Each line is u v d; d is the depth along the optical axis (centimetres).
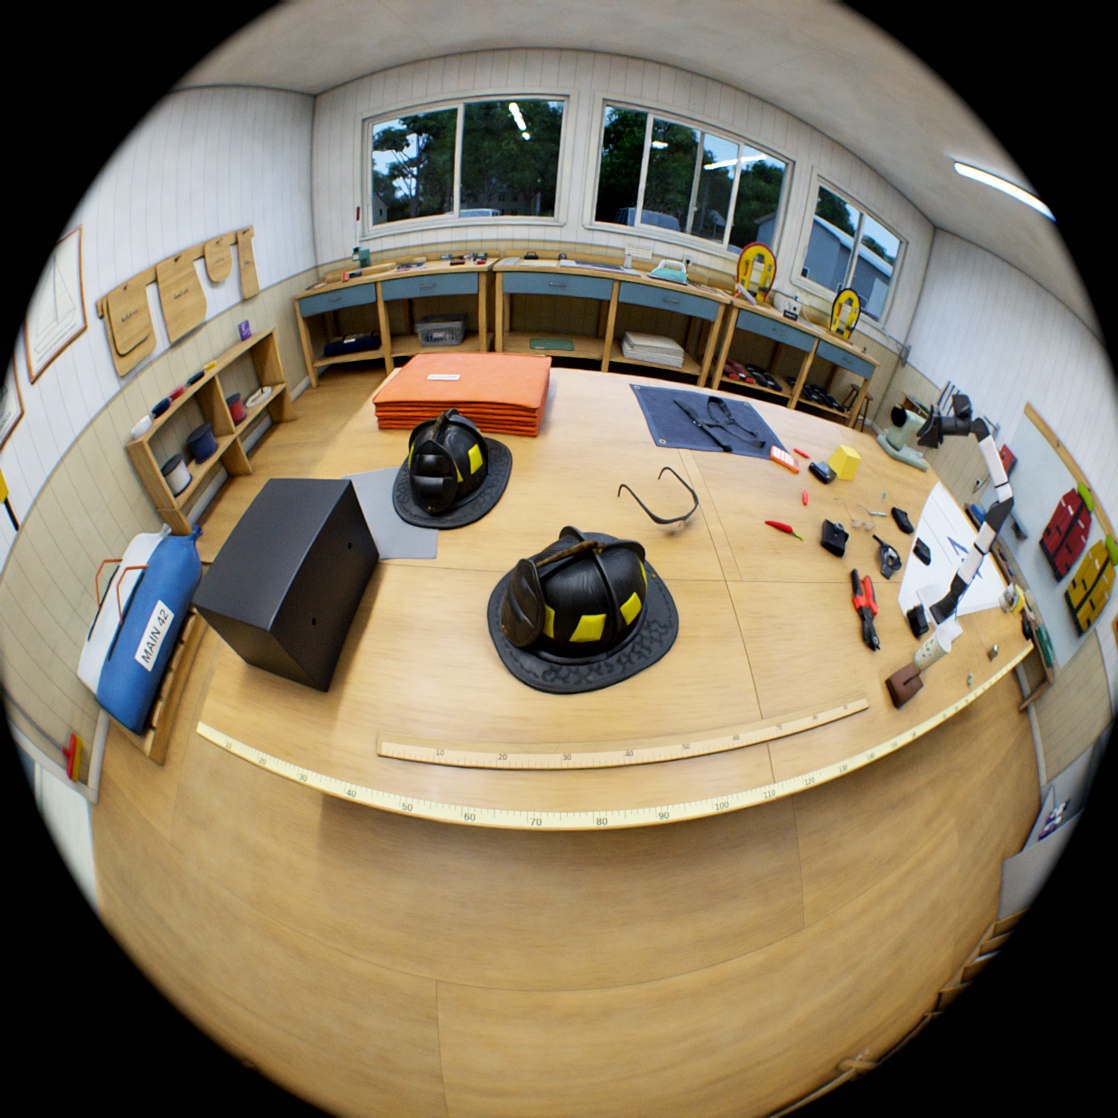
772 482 106.6
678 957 61.6
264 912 49.3
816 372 310.0
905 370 265.7
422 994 47.7
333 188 179.3
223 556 45.5
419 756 48.7
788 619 72.0
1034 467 99.4
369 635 62.4
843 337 273.1
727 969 55.6
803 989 40.4
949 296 160.9
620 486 90.2
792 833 86.2
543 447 105.4
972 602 78.7
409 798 45.0
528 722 55.6
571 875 81.8
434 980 52.4
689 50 82.5
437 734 52.5
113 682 50.4
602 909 74.5
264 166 104.7
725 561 82.0
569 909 74.3
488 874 79.9
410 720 53.3
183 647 94.2
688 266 254.1
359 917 61.7
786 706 58.5
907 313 229.1
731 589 76.6
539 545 80.6
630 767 51.6
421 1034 35.6
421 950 59.1
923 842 65.8
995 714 95.3
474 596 70.6
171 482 116.5
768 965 53.0
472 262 228.9
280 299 198.0
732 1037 33.3
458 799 46.2
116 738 56.8
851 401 326.6
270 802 77.9
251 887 53.7
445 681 58.7
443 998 48.2
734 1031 35.3
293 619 44.5
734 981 51.6
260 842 66.8
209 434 142.0
